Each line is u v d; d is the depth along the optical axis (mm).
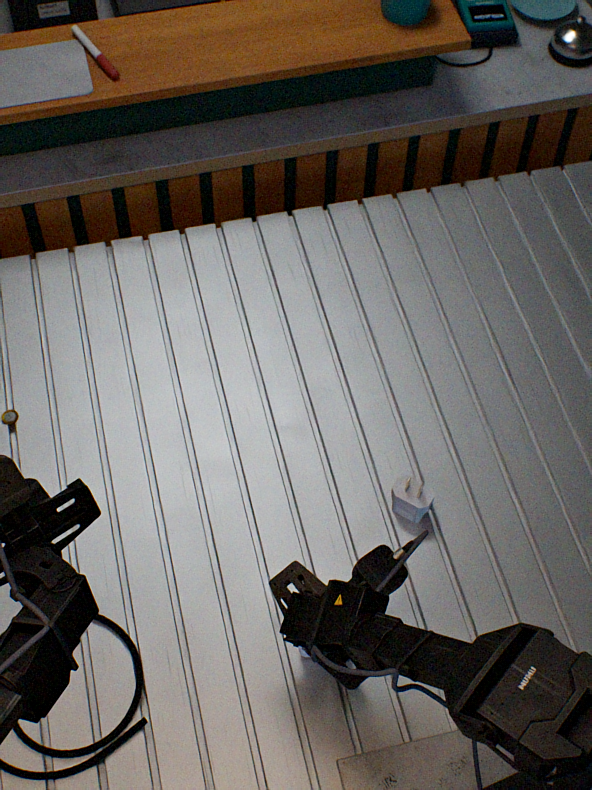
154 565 1390
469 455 1491
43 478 1460
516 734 828
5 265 1671
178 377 1559
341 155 1831
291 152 1754
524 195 1775
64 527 1066
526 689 850
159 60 1622
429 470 1477
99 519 1426
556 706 839
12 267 1669
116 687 1299
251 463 1478
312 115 1779
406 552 1201
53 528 1077
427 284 1679
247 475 1467
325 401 1538
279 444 1503
